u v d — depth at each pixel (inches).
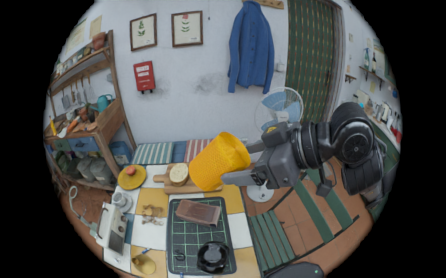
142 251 13.91
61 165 36.50
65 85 33.40
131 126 52.26
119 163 52.06
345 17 34.10
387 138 27.99
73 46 27.13
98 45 28.73
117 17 29.52
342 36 41.42
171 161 46.47
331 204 18.93
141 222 18.79
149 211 20.94
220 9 35.59
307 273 17.66
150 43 37.77
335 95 60.04
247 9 32.94
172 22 35.20
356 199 41.91
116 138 53.90
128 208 20.12
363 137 4.30
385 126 31.82
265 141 8.55
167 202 22.98
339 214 16.40
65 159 40.21
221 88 49.82
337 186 51.80
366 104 43.38
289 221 43.16
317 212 20.98
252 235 18.03
